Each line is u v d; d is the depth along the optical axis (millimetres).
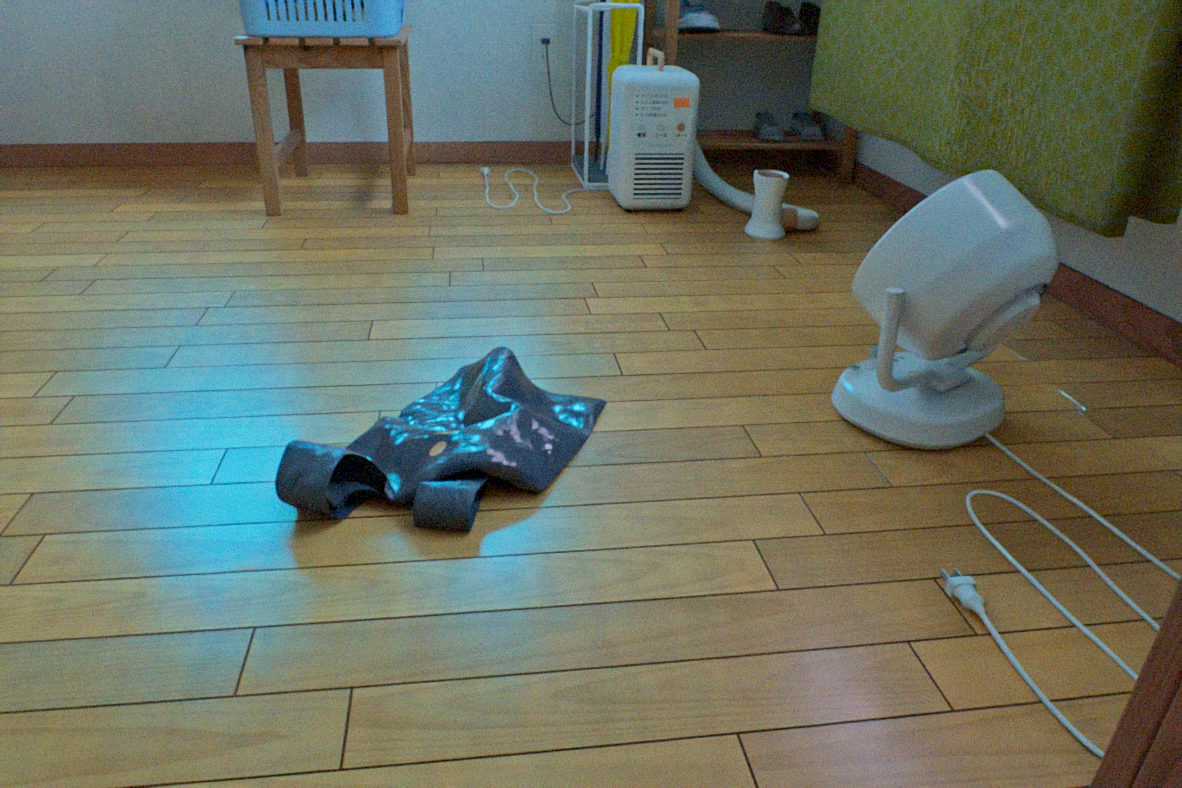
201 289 1402
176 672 648
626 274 1522
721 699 639
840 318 1354
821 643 695
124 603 716
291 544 796
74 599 719
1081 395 1124
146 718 608
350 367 1146
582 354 1203
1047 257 886
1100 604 746
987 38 1217
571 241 1697
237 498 861
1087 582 773
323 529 818
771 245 1707
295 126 2092
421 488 819
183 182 2071
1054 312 1405
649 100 1786
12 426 982
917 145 1441
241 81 2171
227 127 2216
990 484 920
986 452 983
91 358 1151
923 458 967
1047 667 675
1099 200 1034
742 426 1027
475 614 717
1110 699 646
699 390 1110
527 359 1183
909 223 907
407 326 1280
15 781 557
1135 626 721
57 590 728
